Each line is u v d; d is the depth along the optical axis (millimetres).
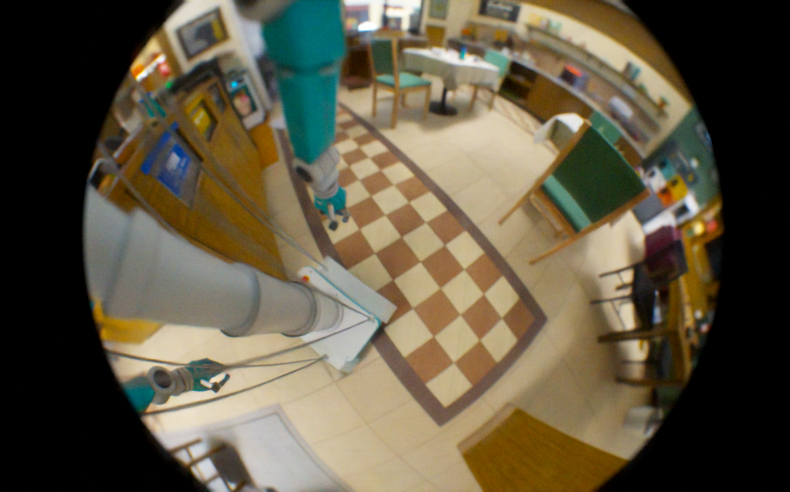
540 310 945
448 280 1026
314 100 143
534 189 865
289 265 1003
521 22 1360
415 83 1351
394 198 1271
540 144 1913
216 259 179
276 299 285
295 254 1039
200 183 380
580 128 446
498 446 408
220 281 164
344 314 692
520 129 2031
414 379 765
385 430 610
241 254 528
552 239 1203
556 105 1843
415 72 2611
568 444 196
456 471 451
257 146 1572
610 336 690
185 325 104
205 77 563
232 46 883
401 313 930
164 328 577
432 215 1224
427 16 1877
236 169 737
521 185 1449
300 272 757
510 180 1462
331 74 128
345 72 2364
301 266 1008
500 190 1388
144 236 57
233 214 575
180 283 97
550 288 1015
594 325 862
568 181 642
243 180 800
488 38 2202
